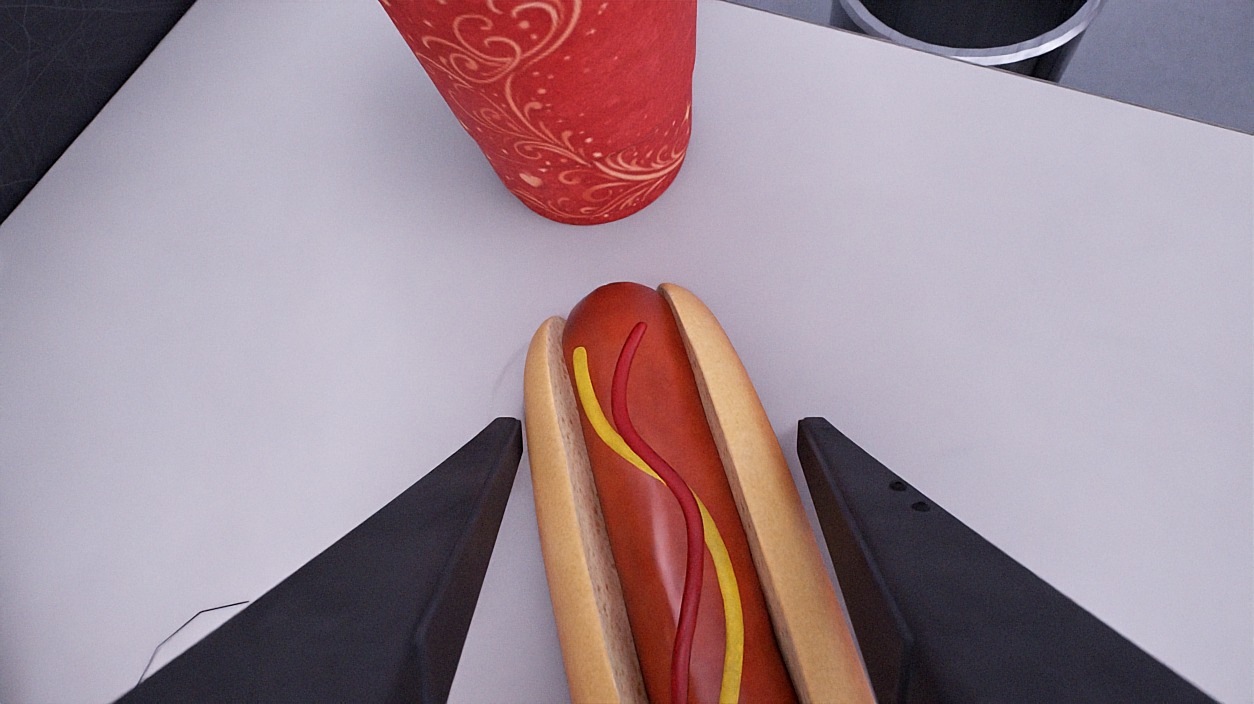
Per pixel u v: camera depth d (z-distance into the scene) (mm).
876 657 99
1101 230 179
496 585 166
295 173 221
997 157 190
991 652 84
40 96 229
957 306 176
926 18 302
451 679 103
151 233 220
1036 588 96
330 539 176
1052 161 188
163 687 82
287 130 228
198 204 222
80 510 188
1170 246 175
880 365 173
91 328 210
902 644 88
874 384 172
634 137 167
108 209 226
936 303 177
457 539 112
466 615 111
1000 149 191
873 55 208
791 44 214
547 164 170
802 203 193
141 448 192
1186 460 156
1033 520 156
